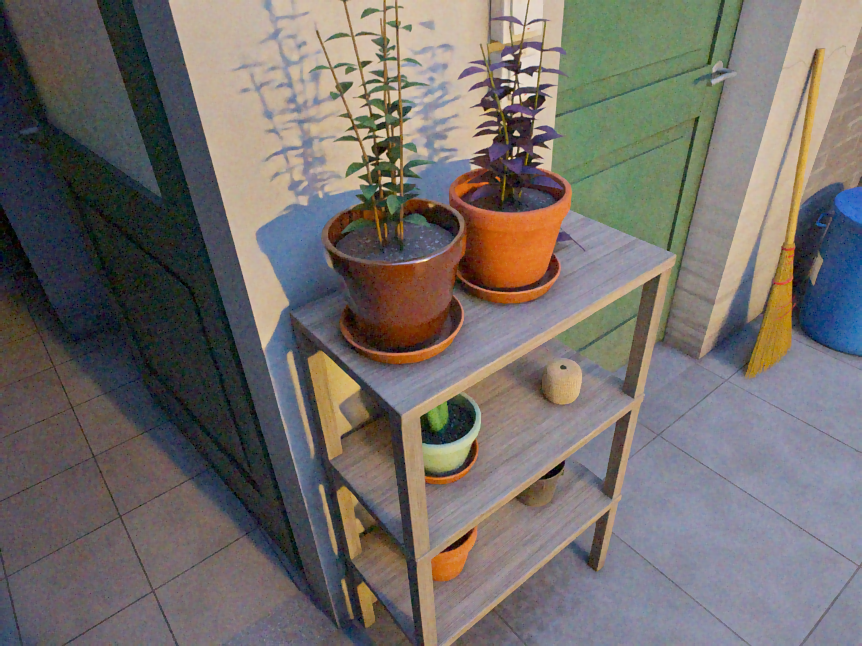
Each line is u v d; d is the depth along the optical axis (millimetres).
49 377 2302
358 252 789
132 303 1692
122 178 1188
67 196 1668
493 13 928
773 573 1544
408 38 864
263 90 767
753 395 2060
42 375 2313
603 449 1898
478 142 1041
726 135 1803
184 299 1255
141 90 885
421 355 806
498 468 1072
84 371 2322
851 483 1754
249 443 1371
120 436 2035
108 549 1685
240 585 1581
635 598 1507
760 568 1556
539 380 1253
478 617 1189
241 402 1260
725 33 1642
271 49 751
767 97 1671
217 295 1077
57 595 1581
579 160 1491
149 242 1237
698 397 2064
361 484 1057
